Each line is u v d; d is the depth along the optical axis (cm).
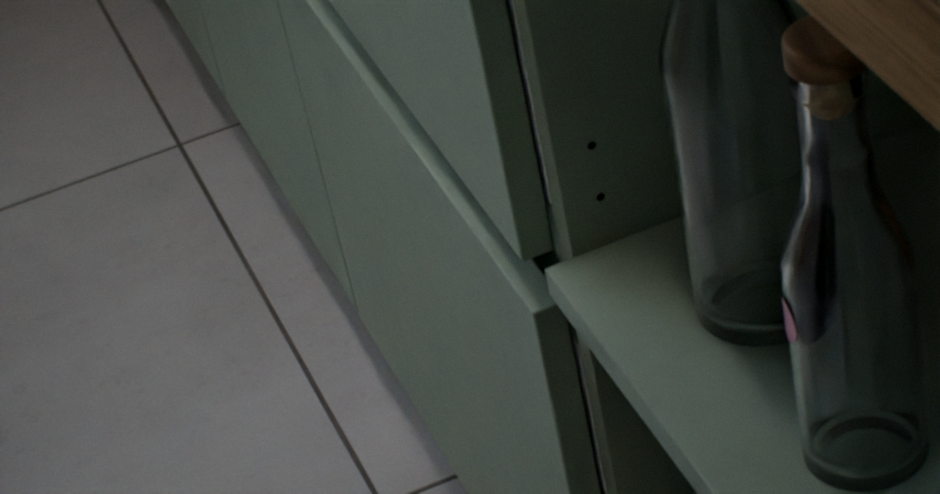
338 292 208.7
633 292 118.9
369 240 167.2
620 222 122.3
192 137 233.2
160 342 207.4
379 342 179.7
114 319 211.4
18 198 230.0
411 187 145.4
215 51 209.1
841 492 104.9
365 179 159.8
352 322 204.9
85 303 214.1
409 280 157.7
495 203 124.8
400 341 170.3
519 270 129.1
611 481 132.1
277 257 214.5
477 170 126.1
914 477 104.8
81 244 221.8
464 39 118.2
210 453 194.2
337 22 153.8
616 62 117.0
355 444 191.9
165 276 215.2
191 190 225.8
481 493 161.0
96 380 204.7
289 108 180.4
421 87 132.0
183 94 240.0
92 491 193.0
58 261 220.2
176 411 199.3
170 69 244.5
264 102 191.8
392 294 166.2
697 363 113.7
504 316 133.0
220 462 193.0
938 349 111.4
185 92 240.3
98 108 240.8
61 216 226.2
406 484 186.9
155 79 243.4
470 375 149.2
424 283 152.9
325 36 154.7
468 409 154.2
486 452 153.6
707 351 114.3
